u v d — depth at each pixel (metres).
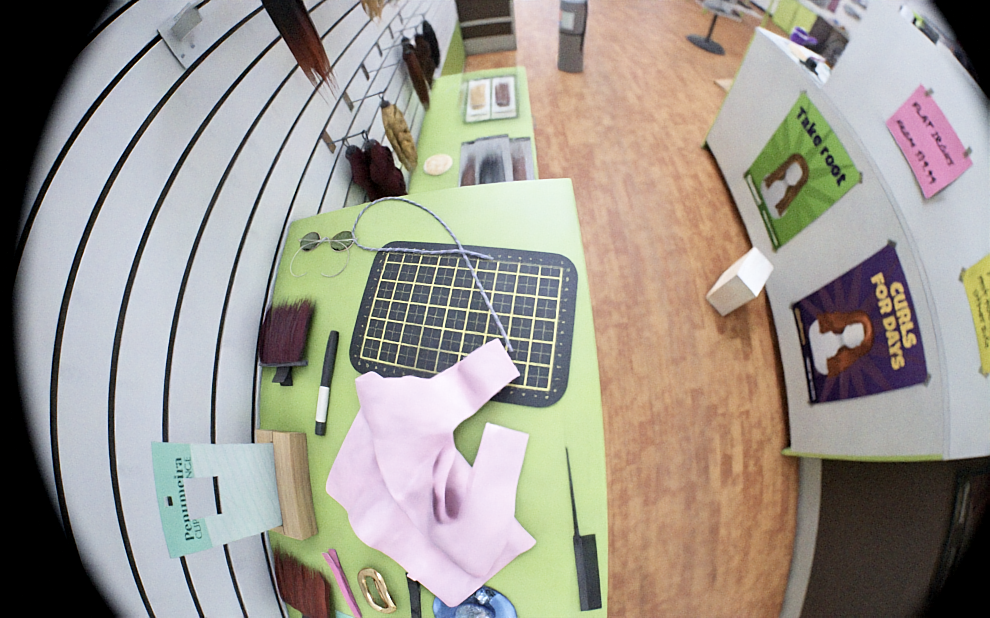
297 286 0.380
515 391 0.318
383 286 0.366
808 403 0.871
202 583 0.112
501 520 0.252
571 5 1.344
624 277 1.325
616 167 1.532
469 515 0.232
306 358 0.344
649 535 0.962
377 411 0.270
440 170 0.989
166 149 0.154
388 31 0.689
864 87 0.369
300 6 0.196
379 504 0.258
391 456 0.267
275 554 0.246
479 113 1.089
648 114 1.686
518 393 0.317
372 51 0.623
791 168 0.876
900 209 0.390
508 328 0.340
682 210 1.427
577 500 0.278
